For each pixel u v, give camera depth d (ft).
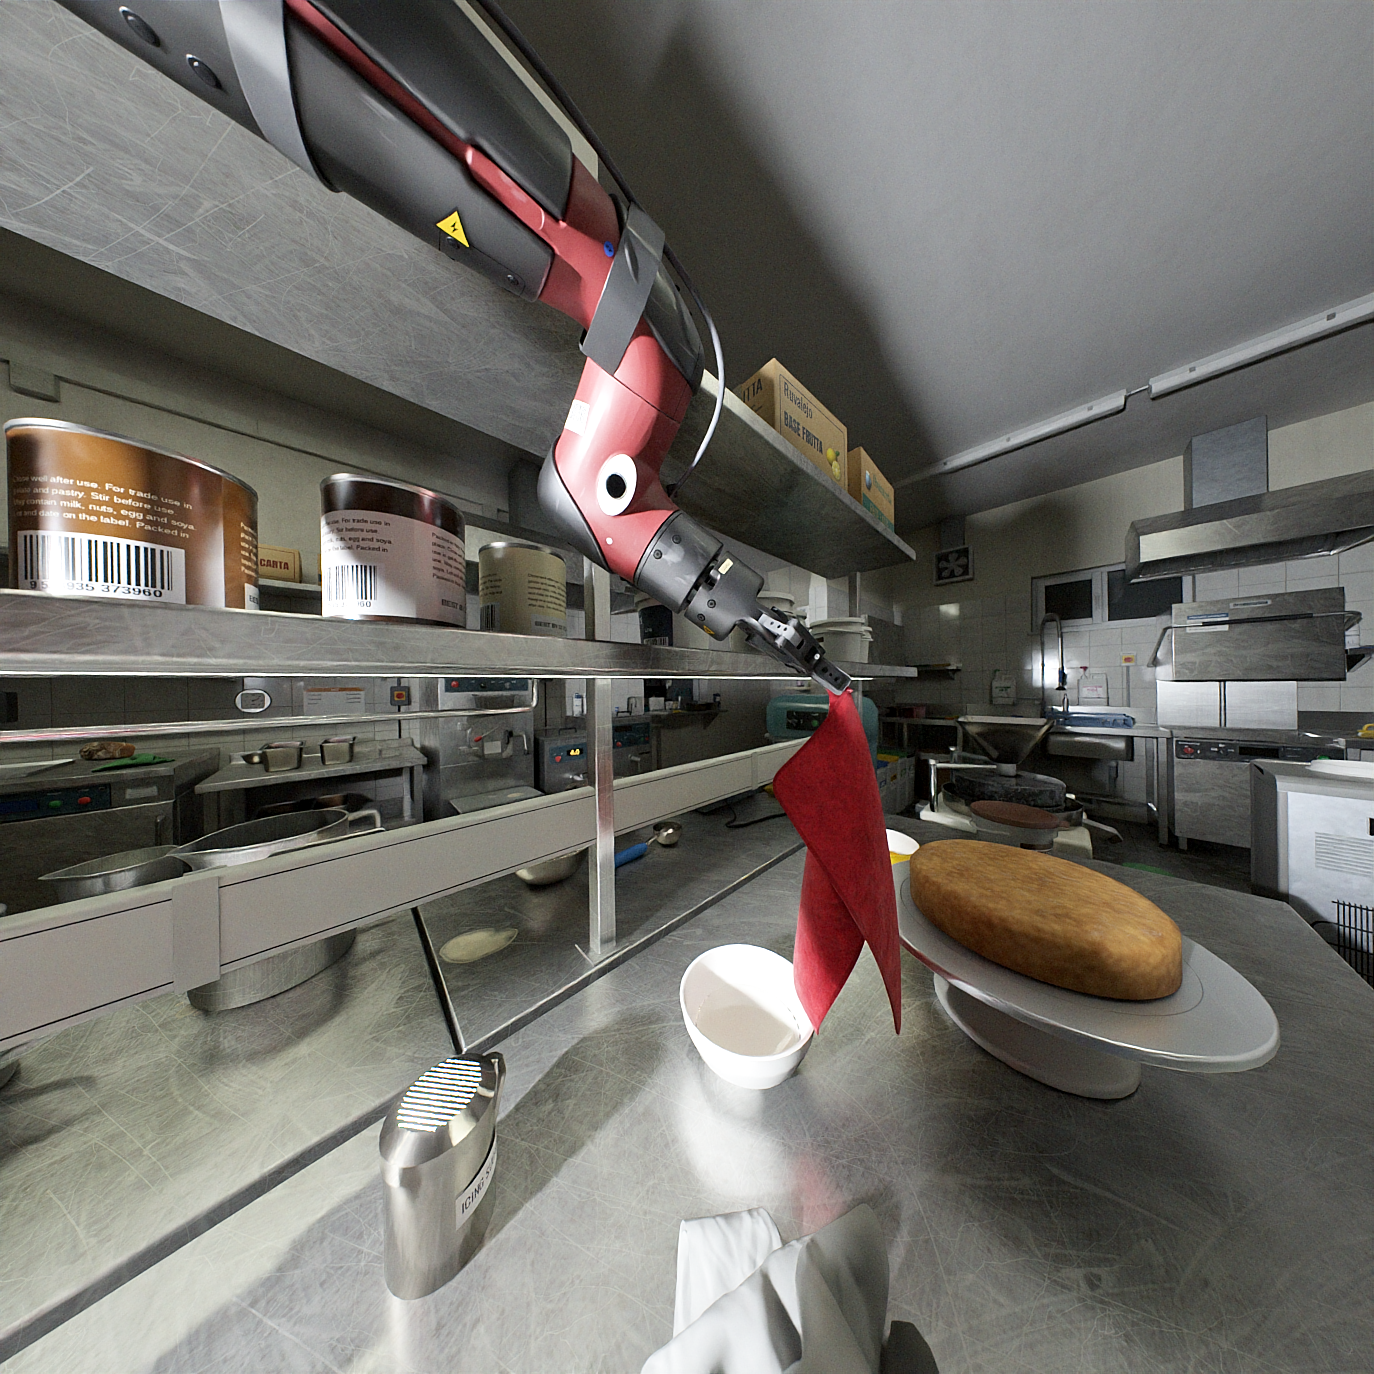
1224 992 1.042
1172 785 8.905
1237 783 8.139
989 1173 0.935
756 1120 1.057
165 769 4.999
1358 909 2.771
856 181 4.475
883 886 1.065
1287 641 7.686
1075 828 3.142
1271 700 8.989
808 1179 0.929
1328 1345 0.687
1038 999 1.030
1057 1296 0.747
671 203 4.650
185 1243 0.872
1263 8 3.361
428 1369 0.678
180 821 5.236
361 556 0.903
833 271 5.447
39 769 4.718
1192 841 9.403
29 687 5.656
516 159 0.585
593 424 0.925
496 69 0.550
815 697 5.166
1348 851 2.797
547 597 1.403
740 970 1.456
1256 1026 0.939
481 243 0.651
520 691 8.181
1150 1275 0.771
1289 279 5.661
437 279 1.066
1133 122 4.037
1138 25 3.438
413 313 1.161
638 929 1.899
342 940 1.736
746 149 4.192
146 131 0.777
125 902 0.855
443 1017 1.413
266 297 1.106
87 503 0.726
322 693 7.885
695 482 2.150
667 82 3.718
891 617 15.154
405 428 8.558
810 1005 1.094
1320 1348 0.684
